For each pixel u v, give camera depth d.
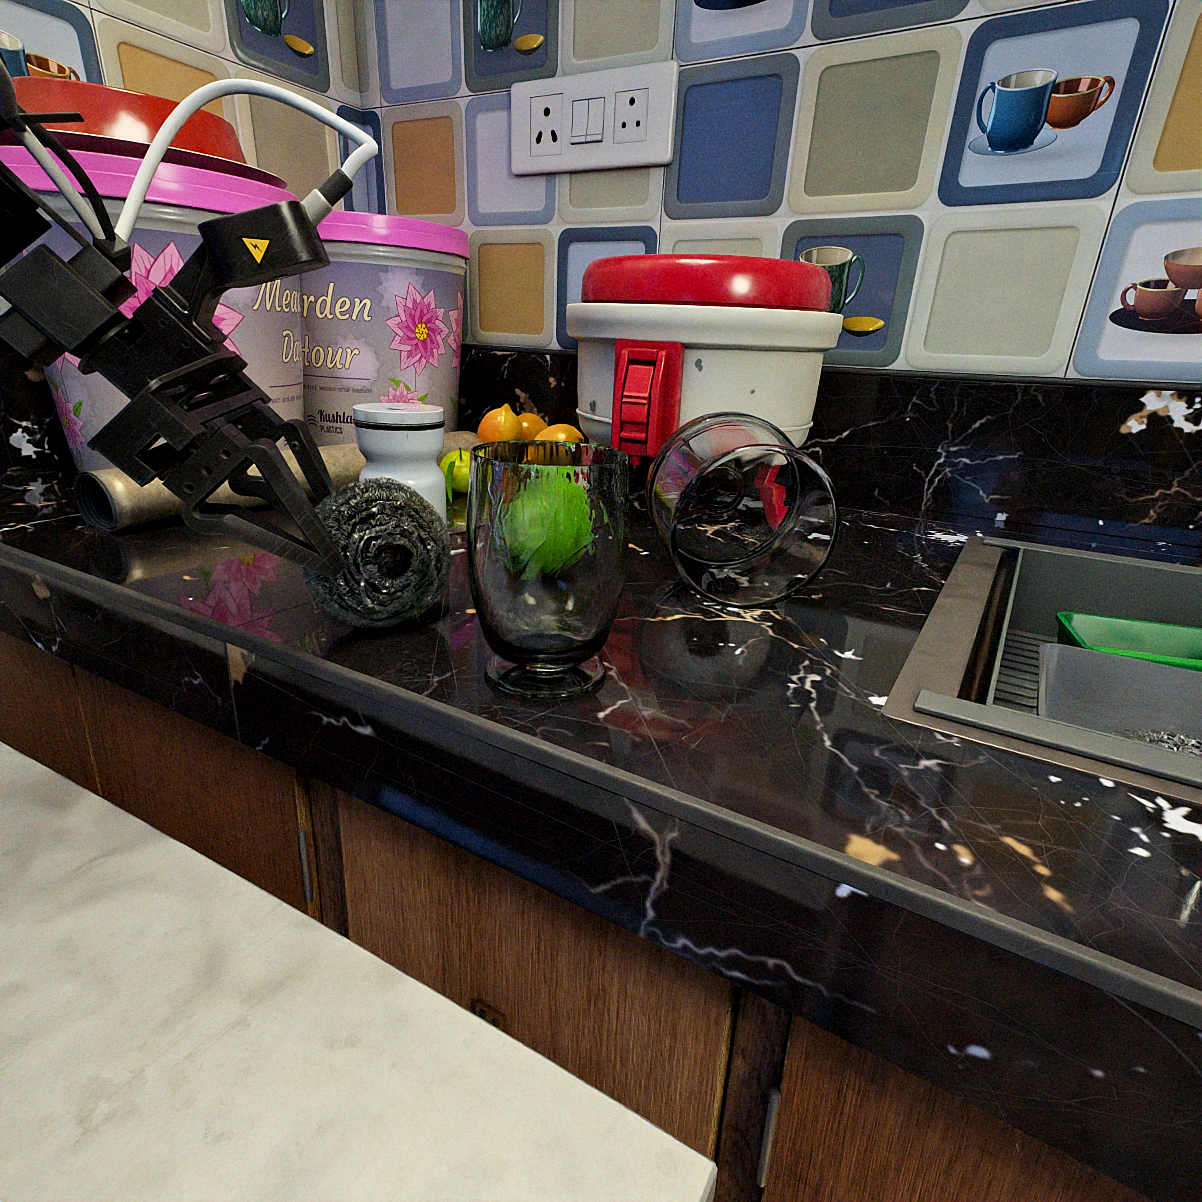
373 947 0.484
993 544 0.670
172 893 0.336
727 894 0.287
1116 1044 0.226
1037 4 0.669
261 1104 0.250
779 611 0.493
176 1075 0.258
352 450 0.765
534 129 0.933
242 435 0.353
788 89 0.783
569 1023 0.400
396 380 0.918
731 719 0.351
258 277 0.351
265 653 0.409
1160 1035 0.219
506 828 0.345
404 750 0.368
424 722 0.354
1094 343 0.711
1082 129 0.676
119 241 0.354
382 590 0.416
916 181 0.748
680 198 0.872
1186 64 0.633
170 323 0.348
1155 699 0.524
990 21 0.688
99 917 0.322
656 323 0.617
